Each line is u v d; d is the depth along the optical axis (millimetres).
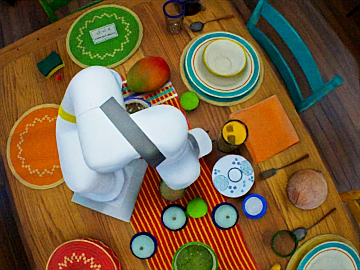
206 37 887
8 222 1488
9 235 1470
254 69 860
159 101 859
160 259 749
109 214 769
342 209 777
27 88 878
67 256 655
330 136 1602
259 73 877
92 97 370
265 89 870
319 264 730
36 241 761
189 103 788
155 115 368
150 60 788
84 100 371
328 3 1850
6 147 830
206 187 797
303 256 742
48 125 840
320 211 777
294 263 738
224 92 841
